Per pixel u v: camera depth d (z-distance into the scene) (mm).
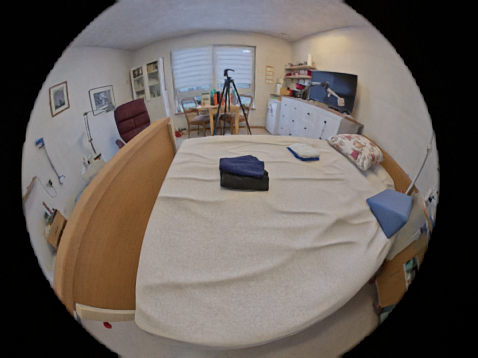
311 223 313
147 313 101
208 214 354
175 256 233
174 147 780
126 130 1373
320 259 221
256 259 251
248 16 712
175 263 220
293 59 1700
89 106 745
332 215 322
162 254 231
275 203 383
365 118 738
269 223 328
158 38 1044
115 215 244
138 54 1243
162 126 589
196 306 151
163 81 1834
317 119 1225
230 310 150
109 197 230
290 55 1681
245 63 1960
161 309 122
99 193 188
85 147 873
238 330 104
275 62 1869
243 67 2032
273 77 2148
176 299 153
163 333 72
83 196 149
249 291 189
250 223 332
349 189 409
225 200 398
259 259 251
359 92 663
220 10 551
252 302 165
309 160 586
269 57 1788
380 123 520
